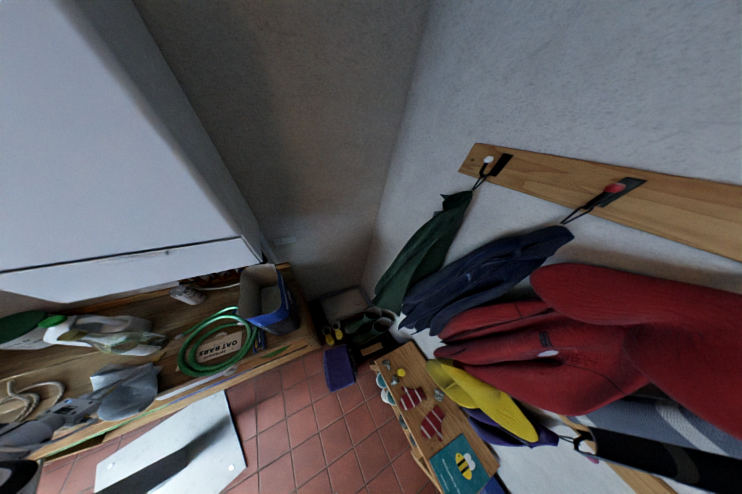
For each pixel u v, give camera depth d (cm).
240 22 33.2
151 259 36.9
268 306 66.8
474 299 40.8
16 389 50.8
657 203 23.5
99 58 17.5
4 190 21.6
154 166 25.4
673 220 22.9
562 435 46.5
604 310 22.7
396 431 100.2
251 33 34.6
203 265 44.0
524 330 38.6
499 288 37.6
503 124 36.4
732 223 19.9
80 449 77.5
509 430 48.2
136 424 90.1
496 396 51.0
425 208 64.0
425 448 71.7
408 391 85.8
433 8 40.9
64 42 16.1
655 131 22.9
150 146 23.7
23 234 25.5
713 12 18.3
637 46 22.1
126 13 23.9
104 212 27.3
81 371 55.4
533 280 27.1
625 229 27.3
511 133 35.8
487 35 34.2
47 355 57.8
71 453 74.8
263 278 69.4
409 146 61.2
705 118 20.1
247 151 49.9
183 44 32.6
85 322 51.5
